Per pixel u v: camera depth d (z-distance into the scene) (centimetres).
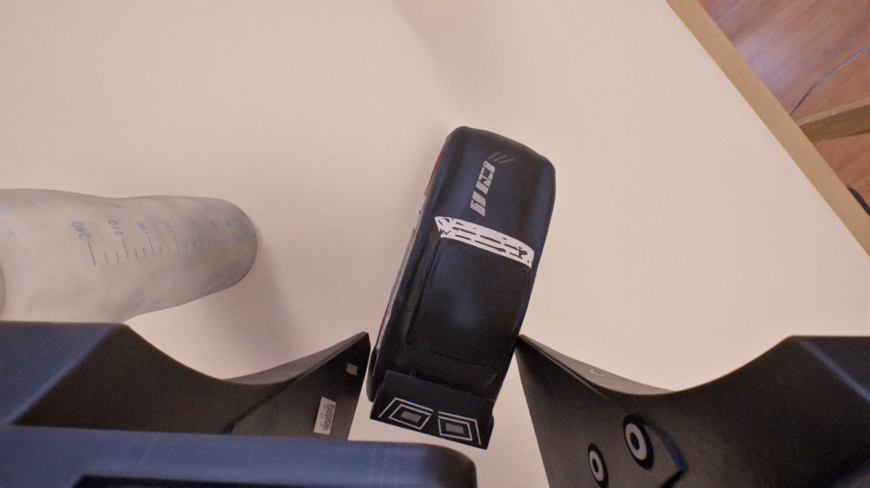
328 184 20.5
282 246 20.8
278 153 20.5
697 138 19.3
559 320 20.2
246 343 21.2
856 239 19.1
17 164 21.4
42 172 21.4
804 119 45.0
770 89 99.4
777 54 98.9
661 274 19.8
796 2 97.9
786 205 19.2
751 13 98.6
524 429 20.6
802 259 19.3
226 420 5.4
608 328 20.1
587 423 7.7
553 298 20.1
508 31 19.5
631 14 19.1
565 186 19.8
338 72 20.1
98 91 20.9
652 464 5.4
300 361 9.2
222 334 21.3
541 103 19.6
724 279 19.6
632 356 20.1
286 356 21.2
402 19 19.8
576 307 20.1
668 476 5.0
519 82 19.6
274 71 20.3
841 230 19.1
